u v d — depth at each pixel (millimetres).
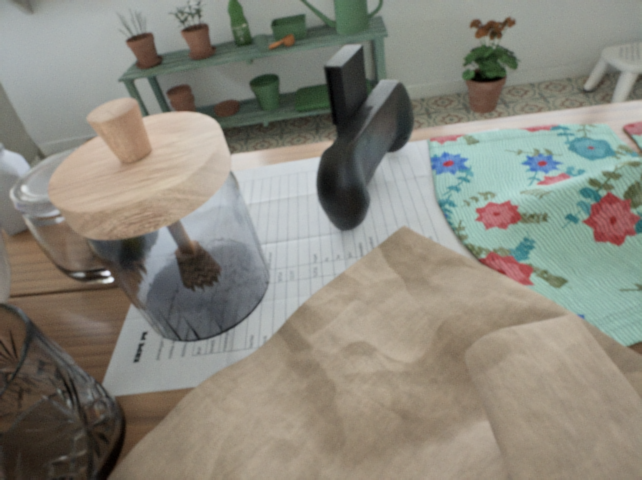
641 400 175
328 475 201
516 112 2032
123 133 209
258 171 417
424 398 217
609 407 163
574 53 2129
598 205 274
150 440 218
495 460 173
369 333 247
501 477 165
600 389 168
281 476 199
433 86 2252
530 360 170
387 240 308
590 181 277
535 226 287
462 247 298
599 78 1994
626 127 368
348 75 295
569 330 192
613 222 272
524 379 163
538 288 258
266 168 418
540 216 287
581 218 277
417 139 413
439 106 2197
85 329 299
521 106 2067
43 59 2165
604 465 145
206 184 215
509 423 156
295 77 2236
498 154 368
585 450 146
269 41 1989
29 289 342
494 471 168
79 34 2078
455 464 183
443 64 2180
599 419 157
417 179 365
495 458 174
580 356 179
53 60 2169
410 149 402
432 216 327
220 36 2088
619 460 148
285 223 350
